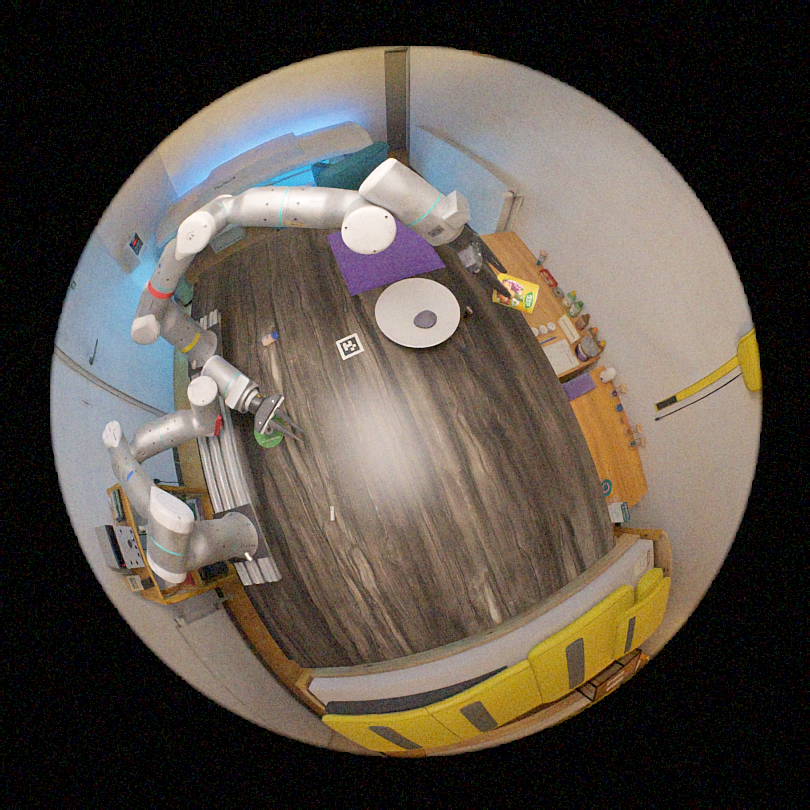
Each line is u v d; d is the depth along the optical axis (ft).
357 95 5.009
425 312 2.990
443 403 2.972
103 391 2.780
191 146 3.448
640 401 3.577
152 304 1.553
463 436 2.878
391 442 2.863
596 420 4.016
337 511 2.670
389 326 3.076
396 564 2.523
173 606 2.466
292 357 3.121
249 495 2.669
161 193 4.115
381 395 2.995
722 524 1.226
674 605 1.807
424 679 2.485
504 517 2.645
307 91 3.872
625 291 3.116
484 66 1.419
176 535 1.227
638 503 3.915
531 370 3.077
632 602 2.341
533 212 4.241
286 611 2.313
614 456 3.841
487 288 3.383
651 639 1.956
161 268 1.338
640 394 3.539
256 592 2.359
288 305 3.324
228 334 3.231
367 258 3.510
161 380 5.181
